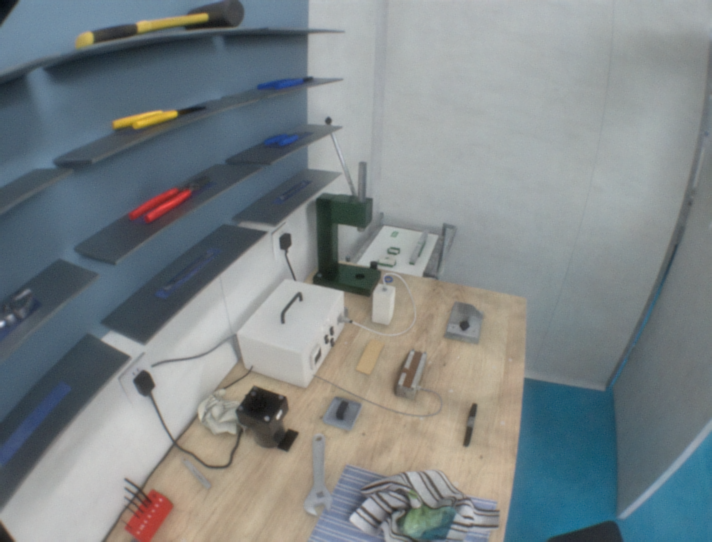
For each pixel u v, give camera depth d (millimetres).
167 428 743
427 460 799
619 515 1308
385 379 1005
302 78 891
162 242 670
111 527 555
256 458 779
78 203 462
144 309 581
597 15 1172
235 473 739
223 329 948
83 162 372
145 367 672
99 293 536
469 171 1736
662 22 1057
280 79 917
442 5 1375
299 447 816
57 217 427
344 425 873
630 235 1611
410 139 1744
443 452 817
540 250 1813
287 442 812
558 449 1729
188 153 683
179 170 671
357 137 1583
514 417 896
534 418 1914
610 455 1653
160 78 550
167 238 682
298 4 874
